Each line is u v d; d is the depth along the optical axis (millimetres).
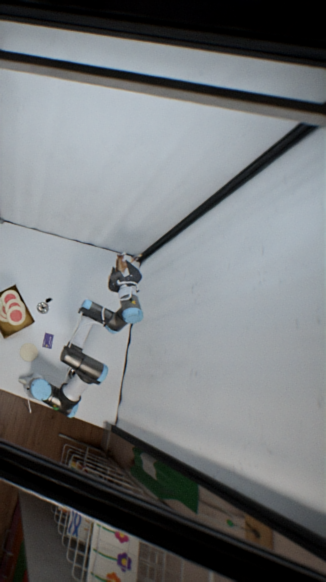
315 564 573
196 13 1415
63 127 809
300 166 592
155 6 1442
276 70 533
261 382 520
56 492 223
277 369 499
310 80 532
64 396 879
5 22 615
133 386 1004
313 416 420
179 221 1012
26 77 710
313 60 483
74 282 1288
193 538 209
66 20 553
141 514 216
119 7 1492
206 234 859
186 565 874
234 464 523
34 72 452
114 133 769
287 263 550
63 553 1171
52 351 1160
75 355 804
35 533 1245
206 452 595
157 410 821
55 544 1215
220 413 592
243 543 221
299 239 537
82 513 217
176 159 783
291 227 565
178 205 944
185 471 604
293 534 378
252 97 394
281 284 544
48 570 1031
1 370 1134
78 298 1255
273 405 484
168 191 895
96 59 620
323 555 338
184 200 915
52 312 1231
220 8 1370
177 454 676
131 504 219
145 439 826
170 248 1061
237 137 672
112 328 831
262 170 700
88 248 1362
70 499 221
